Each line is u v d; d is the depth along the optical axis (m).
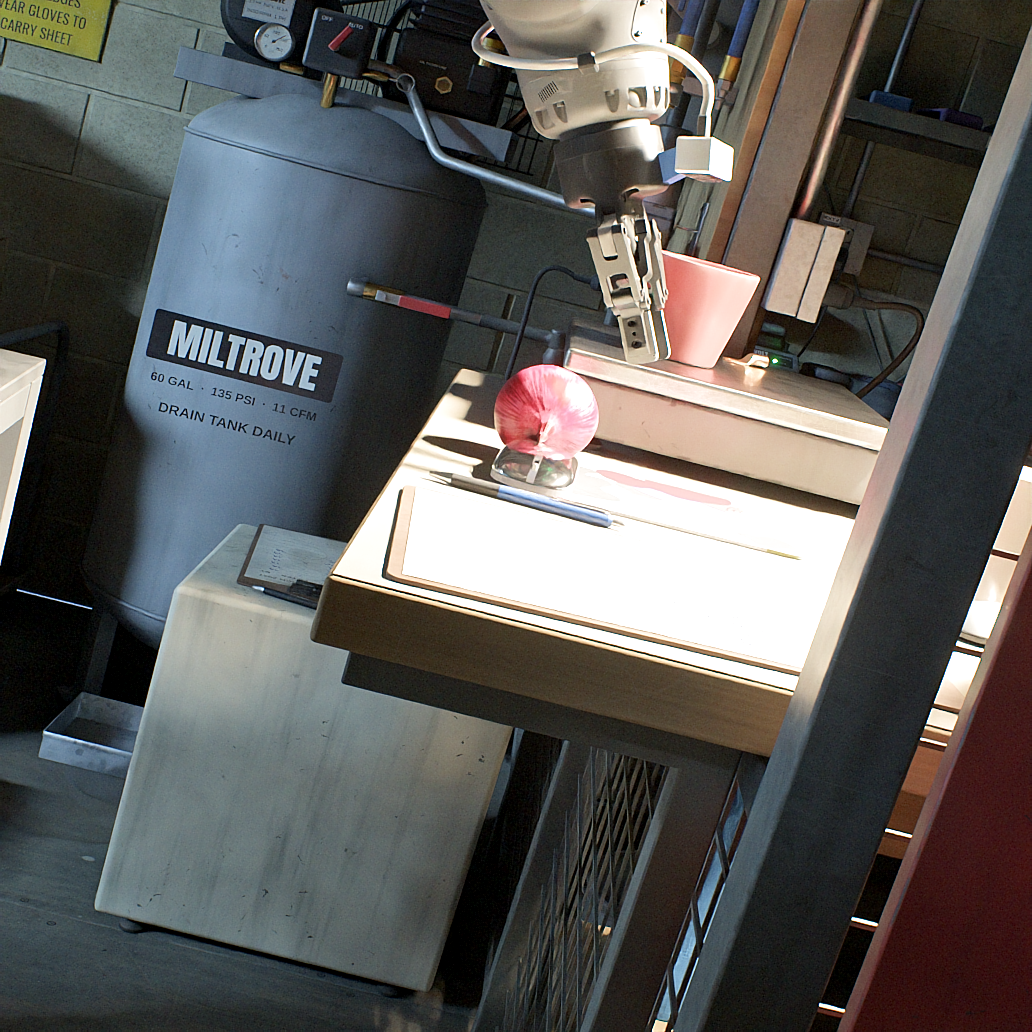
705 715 0.809
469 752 1.995
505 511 1.029
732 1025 0.738
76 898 2.146
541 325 3.113
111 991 1.953
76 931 2.066
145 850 2.043
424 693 0.844
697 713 0.809
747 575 1.026
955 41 2.962
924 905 0.701
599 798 2.830
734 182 1.644
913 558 0.684
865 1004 0.713
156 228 3.104
